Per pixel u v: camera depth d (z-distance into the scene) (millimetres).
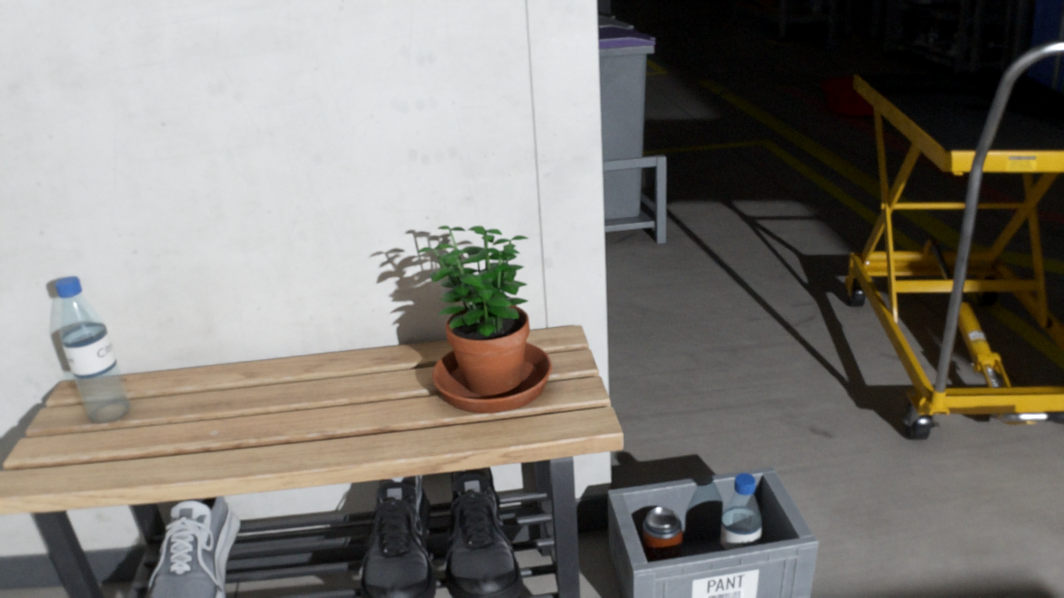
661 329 2217
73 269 1201
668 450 1735
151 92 1110
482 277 1062
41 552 1414
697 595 1271
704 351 2097
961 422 1734
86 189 1154
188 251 1213
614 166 2625
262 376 1234
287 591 1424
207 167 1164
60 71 1080
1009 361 1938
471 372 1117
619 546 1379
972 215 1384
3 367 1253
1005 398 1560
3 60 1062
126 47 1080
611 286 2480
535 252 1283
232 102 1131
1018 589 1293
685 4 8683
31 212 1156
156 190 1168
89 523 1398
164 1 1062
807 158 3508
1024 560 1350
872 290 2017
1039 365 1910
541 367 1182
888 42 5446
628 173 2716
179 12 1071
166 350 1276
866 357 2011
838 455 1672
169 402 1179
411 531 1235
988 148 1315
